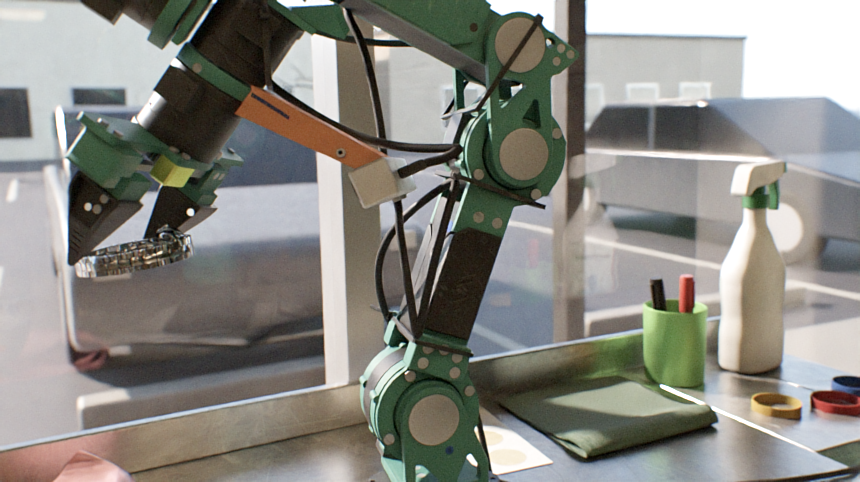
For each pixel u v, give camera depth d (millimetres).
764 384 1039
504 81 571
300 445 872
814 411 948
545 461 818
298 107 553
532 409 944
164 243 565
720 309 5139
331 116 966
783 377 1065
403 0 521
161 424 824
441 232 542
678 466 807
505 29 538
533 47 546
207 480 796
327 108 976
